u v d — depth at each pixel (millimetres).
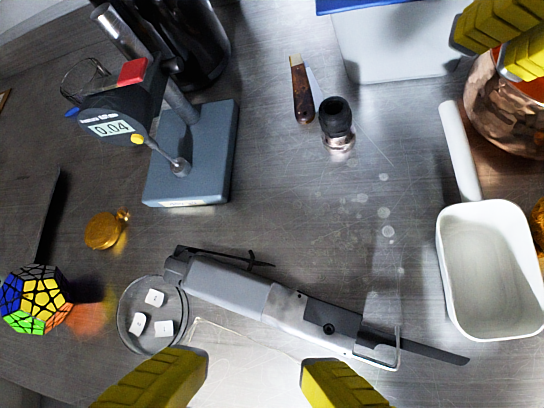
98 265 390
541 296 211
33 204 445
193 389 122
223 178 356
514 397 224
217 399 292
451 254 276
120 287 369
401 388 253
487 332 231
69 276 398
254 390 286
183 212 380
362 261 300
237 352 303
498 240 266
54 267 368
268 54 432
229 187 370
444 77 342
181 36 363
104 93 244
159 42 360
